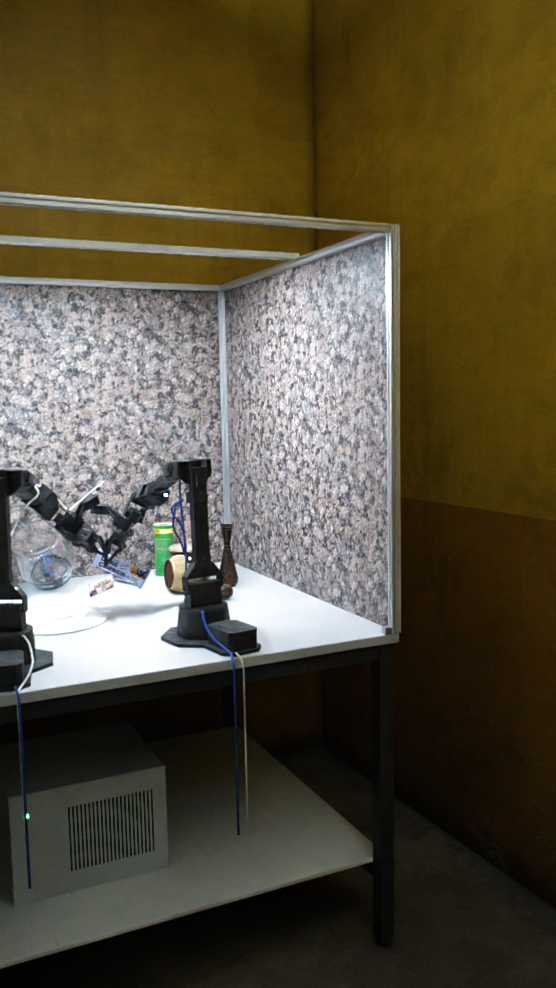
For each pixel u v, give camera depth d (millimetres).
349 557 2351
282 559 2749
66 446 2871
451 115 2559
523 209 2322
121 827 2153
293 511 2651
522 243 2334
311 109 3268
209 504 3112
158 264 3053
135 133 2971
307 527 2571
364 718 3255
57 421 2850
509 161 2356
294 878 2156
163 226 3048
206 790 2655
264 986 2103
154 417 2991
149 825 2185
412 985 2095
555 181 2213
